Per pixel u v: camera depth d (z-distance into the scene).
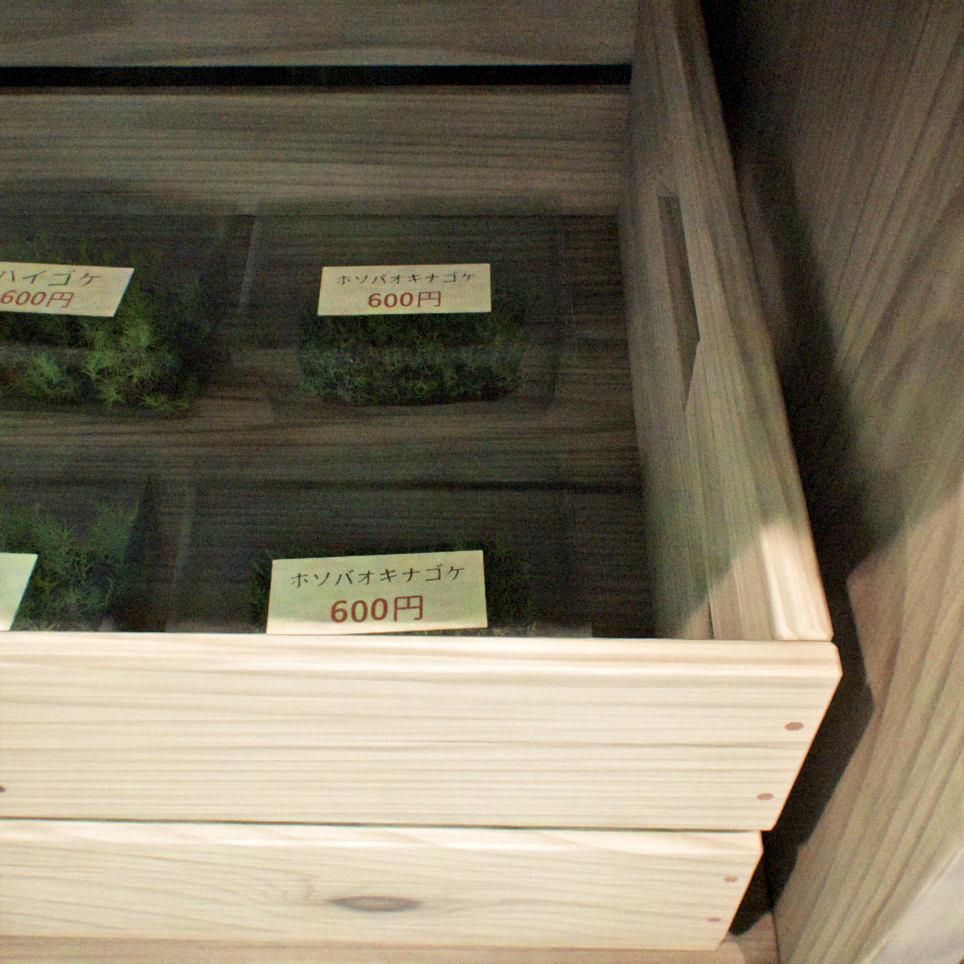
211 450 0.481
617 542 0.445
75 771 0.264
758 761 0.251
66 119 0.538
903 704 0.246
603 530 0.449
